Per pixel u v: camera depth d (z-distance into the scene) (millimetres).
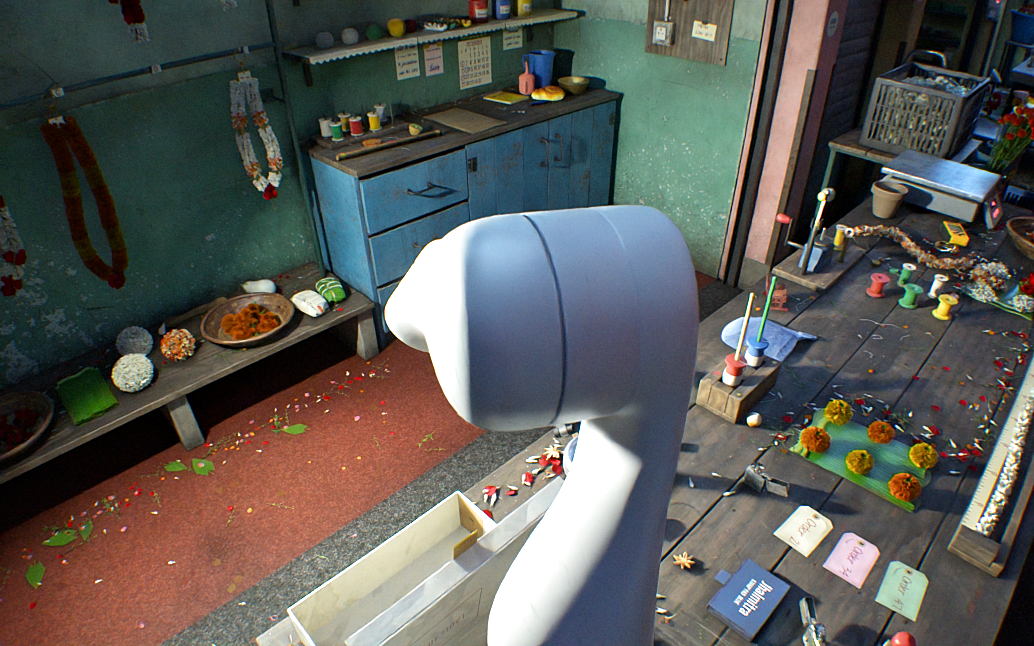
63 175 1715
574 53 3122
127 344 2109
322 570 1752
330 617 870
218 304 2337
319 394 2396
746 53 2476
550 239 230
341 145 2365
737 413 1176
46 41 1714
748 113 2587
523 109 2752
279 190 2490
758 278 2883
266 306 2395
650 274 230
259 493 1992
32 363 2074
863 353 1370
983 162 2329
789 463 1107
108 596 1668
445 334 232
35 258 1950
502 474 1102
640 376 236
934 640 814
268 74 2257
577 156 2966
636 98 2967
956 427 1164
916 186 1961
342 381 2459
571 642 288
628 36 2850
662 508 274
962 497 1022
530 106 2791
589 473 298
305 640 800
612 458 283
